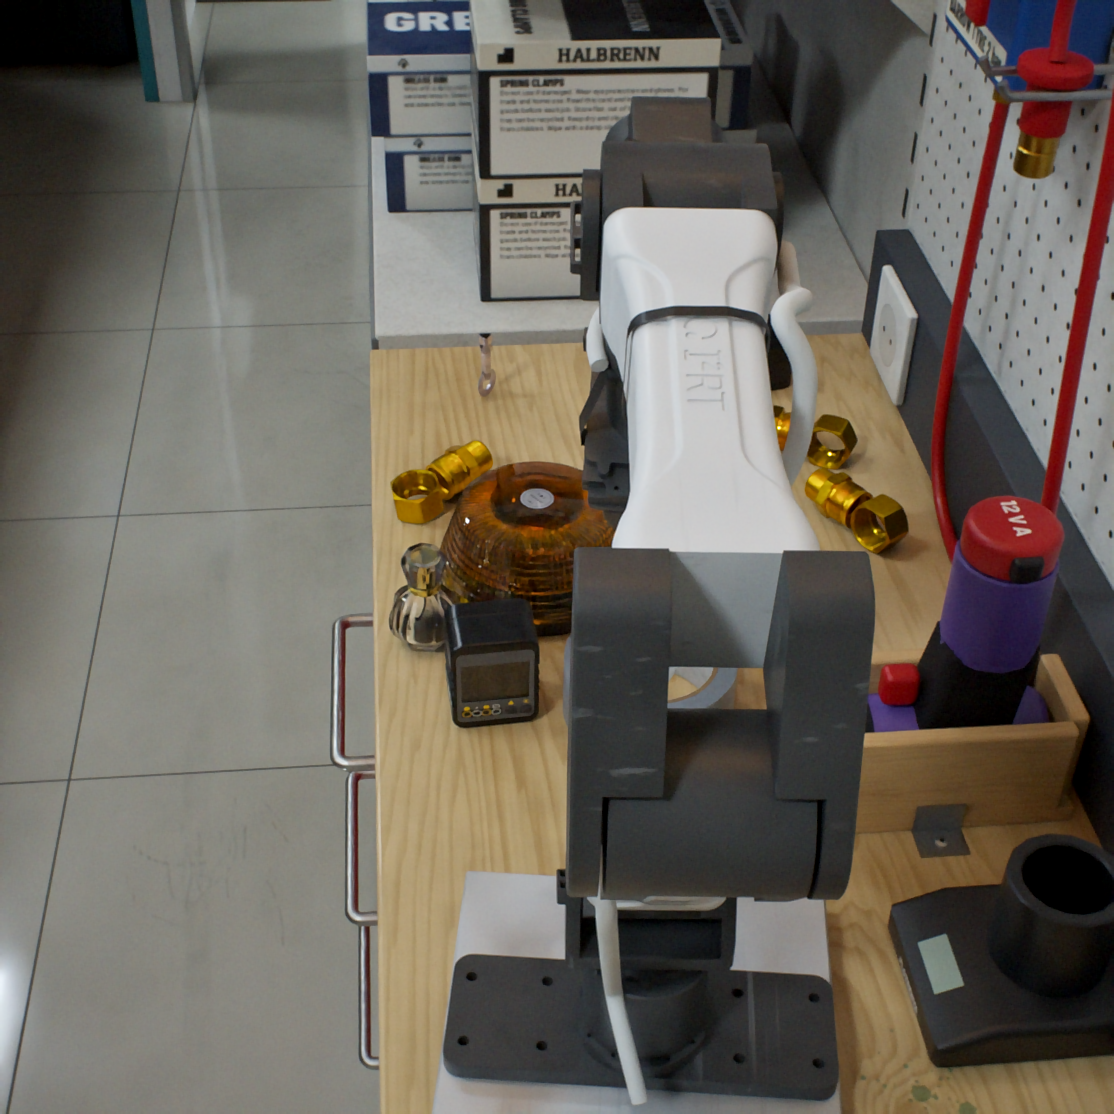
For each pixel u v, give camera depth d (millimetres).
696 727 535
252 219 3554
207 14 4492
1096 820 994
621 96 1377
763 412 556
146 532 2685
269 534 2687
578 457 1300
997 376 1211
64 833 2175
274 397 3007
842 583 496
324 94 4084
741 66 1560
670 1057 828
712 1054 840
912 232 1398
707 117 733
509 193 1424
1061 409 943
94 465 2829
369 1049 1427
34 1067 1896
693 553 508
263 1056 1913
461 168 1599
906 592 1176
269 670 2431
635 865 525
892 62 1432
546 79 1362
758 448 543
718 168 646
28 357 3097
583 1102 828
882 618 1153
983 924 900
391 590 1167
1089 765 1001
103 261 3394
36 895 2092
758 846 522
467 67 1535
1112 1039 857
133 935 2046
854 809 517
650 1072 826
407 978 905
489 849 980
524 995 866
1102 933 834
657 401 557
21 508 2729
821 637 495
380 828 991
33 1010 1957
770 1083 828
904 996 903
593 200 655
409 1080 855
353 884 1323
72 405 2973
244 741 2315
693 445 540
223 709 2365
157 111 3985
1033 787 984
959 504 1217
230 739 2317
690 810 520
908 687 969
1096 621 1000
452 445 1310
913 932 906
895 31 1420
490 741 1051
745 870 526
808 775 512
